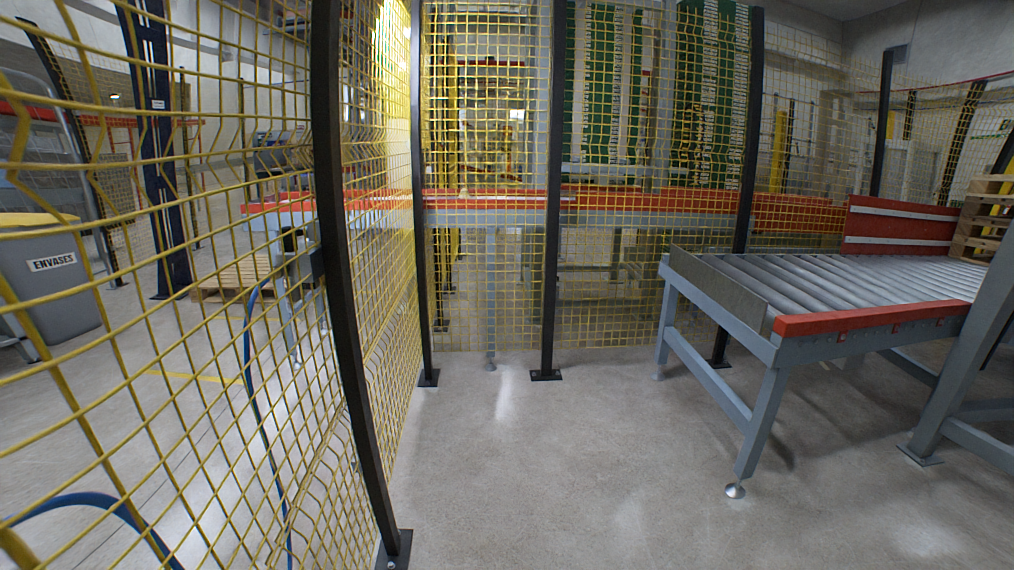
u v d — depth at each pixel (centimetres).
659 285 309.9
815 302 137.5
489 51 1544.1
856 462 140.1
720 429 175.0
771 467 147.2
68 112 258.4
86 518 103.1
